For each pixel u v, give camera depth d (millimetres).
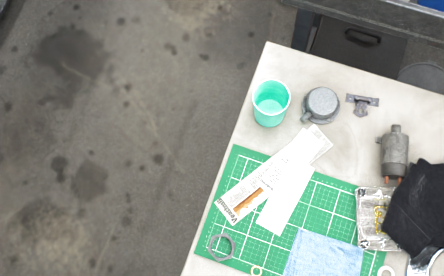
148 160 1919
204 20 2064
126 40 2059
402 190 1014
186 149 1922
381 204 1039
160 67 2019
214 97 1972
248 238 1049
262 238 1048
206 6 2080
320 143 1096
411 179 1014
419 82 1735
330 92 1092
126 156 1928
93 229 1860
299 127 1110
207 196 1869
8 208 1899
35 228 1873
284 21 2042
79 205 1887
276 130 1112
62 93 2012
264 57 1159
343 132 1102
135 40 2057
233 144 1105
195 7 2082
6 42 2087
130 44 2053
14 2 2136
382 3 992
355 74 1136
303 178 1076
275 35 2028
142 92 1994
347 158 1086
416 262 1018
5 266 1842
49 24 2098
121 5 2104
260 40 2026
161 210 1865
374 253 1027
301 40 1339
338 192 1064
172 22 2069
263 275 1028
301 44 1359
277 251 1039
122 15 2091
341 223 1047
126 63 2032
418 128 1095
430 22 994
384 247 1019
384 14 1023
